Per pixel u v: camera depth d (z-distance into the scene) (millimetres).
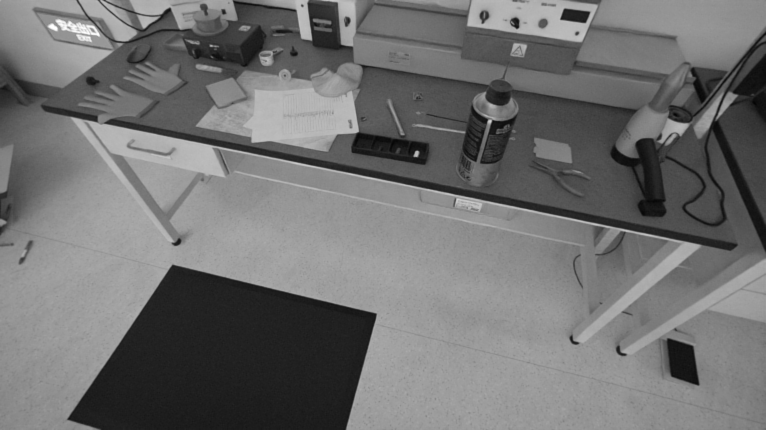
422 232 1734
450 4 1320
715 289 991
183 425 1231
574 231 1516
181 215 1768
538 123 1053
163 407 1263
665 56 1066
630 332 1460
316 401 1283
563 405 1297
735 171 967
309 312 1479
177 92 1111
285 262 1625
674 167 956
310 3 1153
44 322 1444
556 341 1434
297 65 1209
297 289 1549
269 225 1743
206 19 1151
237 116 1043
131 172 1334
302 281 1572
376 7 1251
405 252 1667
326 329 1439
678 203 883
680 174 941
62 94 1095
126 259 1618
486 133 782
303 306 1494
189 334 1415
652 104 848
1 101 2265
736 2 1117
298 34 1331
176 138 1073
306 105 1076
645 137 882
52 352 1376
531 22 943
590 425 1261
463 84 1161
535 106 1100
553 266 1636
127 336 1411
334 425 1240
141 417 1243
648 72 1005
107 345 1394
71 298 1505
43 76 2162
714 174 1145
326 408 1271
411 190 1633
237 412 1258
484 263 1640
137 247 1656
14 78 2243
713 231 834
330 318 1466
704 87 1178
